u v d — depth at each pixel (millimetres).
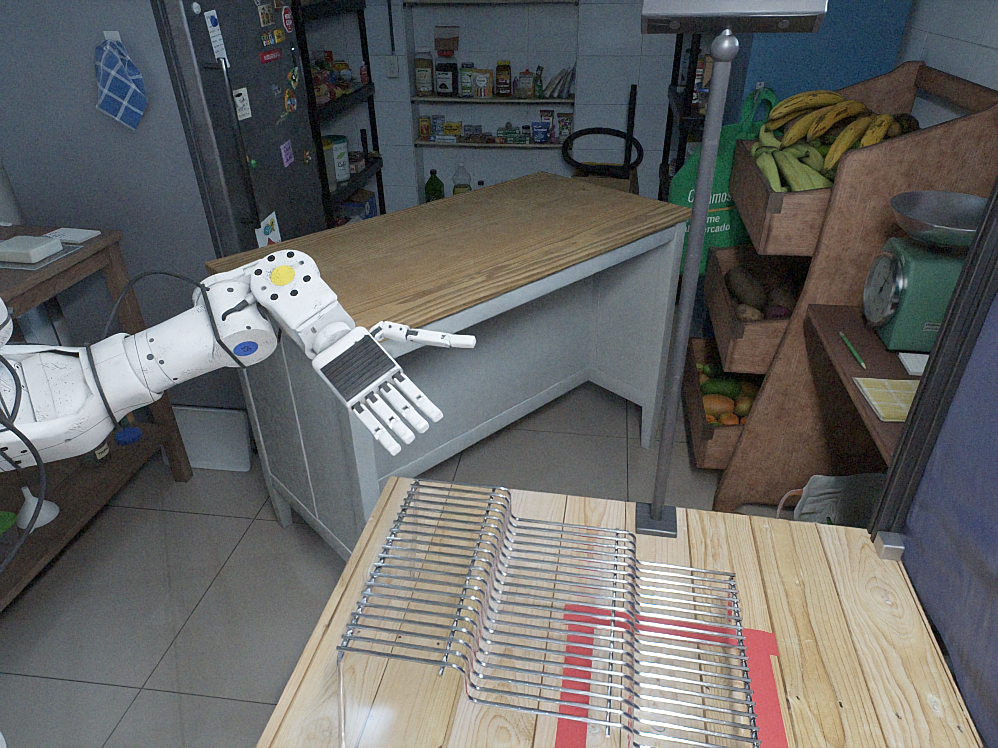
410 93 4124
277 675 1753
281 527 2206
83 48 1830
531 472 2422
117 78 1782
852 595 919
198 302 856
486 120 4309
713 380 2405
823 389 1953
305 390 1604
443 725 771
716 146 742
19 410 778
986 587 771
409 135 4241
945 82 1874
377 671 829
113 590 2001
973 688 777
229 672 1764
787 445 2067
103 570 2068
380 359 815
